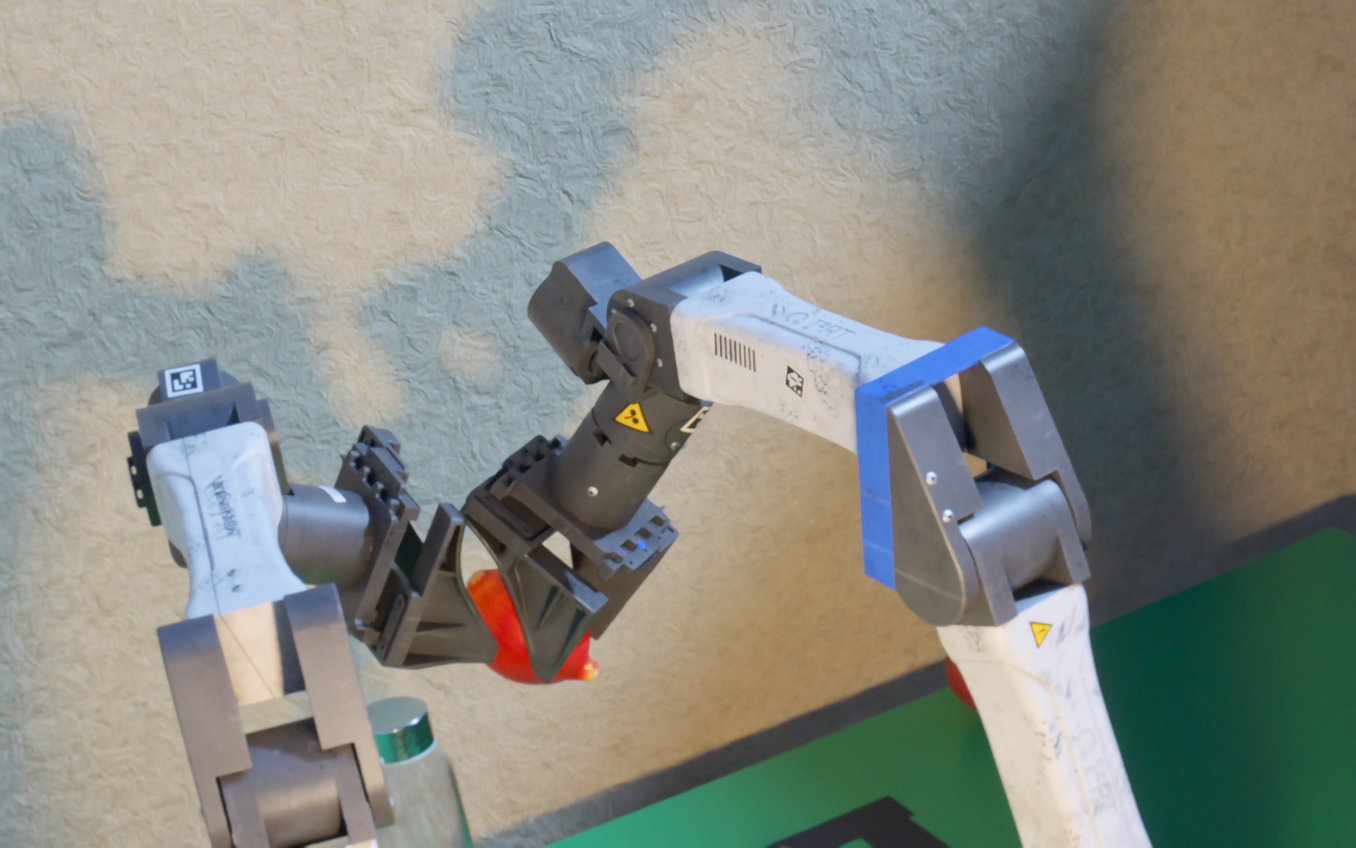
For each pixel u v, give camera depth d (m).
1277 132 2.569
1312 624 2.370
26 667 2.225
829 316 1.741
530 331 2.337
